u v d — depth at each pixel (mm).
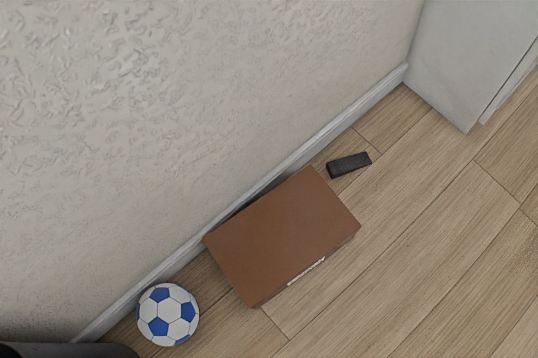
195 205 808
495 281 927
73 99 393
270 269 854
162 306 804
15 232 462
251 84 630
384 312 916
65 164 452
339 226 884
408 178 1046
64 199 495
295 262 858
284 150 938
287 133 878
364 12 712
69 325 773
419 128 1102
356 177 1053
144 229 722
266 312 931
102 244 648
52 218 502
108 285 777
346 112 1022
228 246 878
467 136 1087
